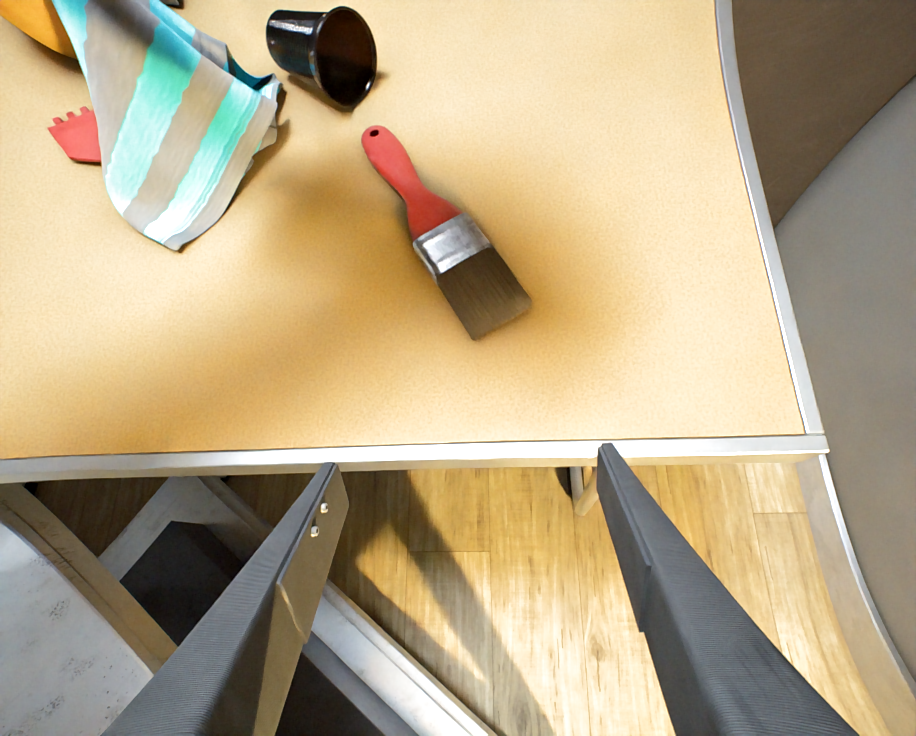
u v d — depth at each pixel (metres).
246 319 0.382
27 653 0.437
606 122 0.402
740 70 0.758
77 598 0.446
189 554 0.887
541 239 0.374
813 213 0.977
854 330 0.876
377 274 0.381
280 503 1.156
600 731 0.937
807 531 1.005
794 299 1.047
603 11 0.443
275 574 0.117
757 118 0.837
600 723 0.941
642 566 0.111
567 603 1.015
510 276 0.349
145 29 0.351
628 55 0.423
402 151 0.400
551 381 0.336
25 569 0.461
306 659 0.807
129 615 0.465
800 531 1.006
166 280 0.404
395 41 0.463
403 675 0.873
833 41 0.744
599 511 1.065
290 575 0.121
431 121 0.425
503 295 0.345
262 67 0.473
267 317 0.380
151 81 0.361
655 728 0.928
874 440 0.843
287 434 0.346
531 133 0.408
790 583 0.979
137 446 0.358
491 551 1.064
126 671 0.421
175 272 0.405
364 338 0.364
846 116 0.852
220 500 1.020
